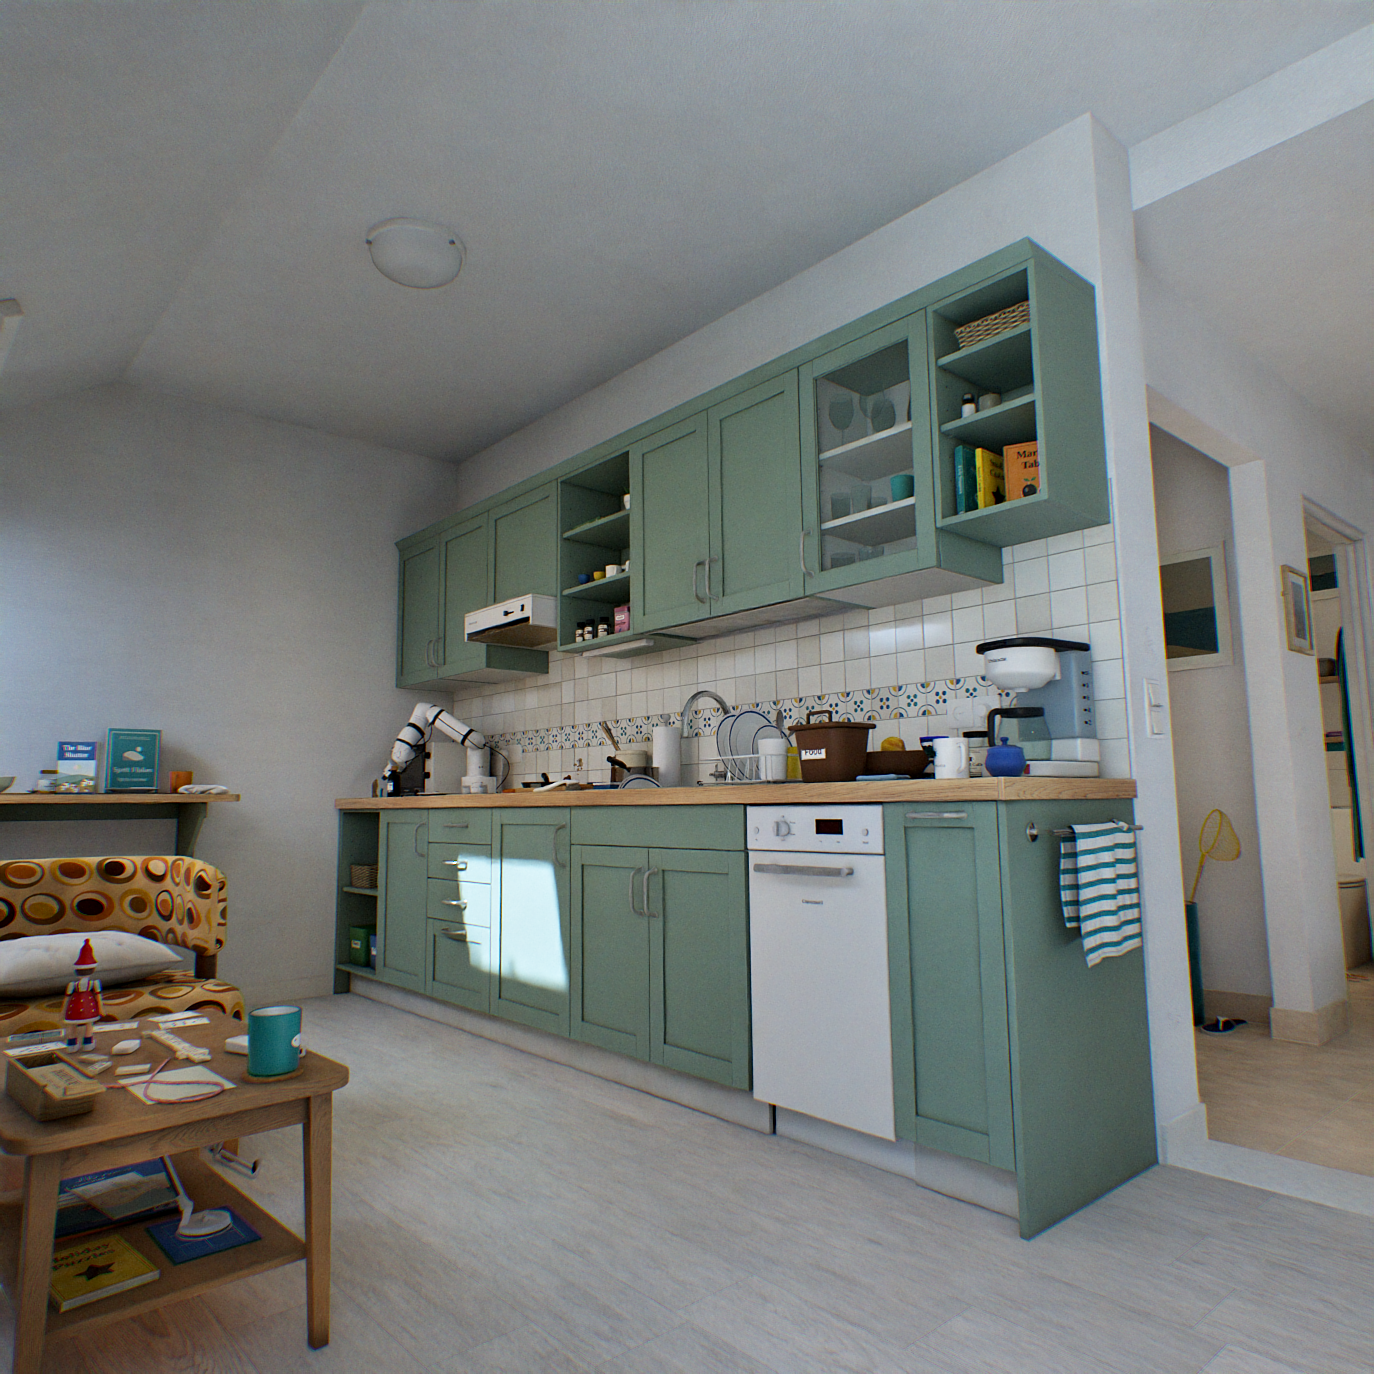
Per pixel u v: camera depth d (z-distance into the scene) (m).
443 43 2.324
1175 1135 2.282
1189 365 3.157
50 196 2.420
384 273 3.169
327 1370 1.465
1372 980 4.467
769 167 2.792
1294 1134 2.439
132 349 3.803
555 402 4.397
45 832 3.788
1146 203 2.680
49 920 2.614
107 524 4.040
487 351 3.897
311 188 2.861
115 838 3.945
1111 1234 1.891
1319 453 4.059
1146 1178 2.168
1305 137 2.415
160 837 4.054
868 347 2.670
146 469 4.161
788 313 3.381
